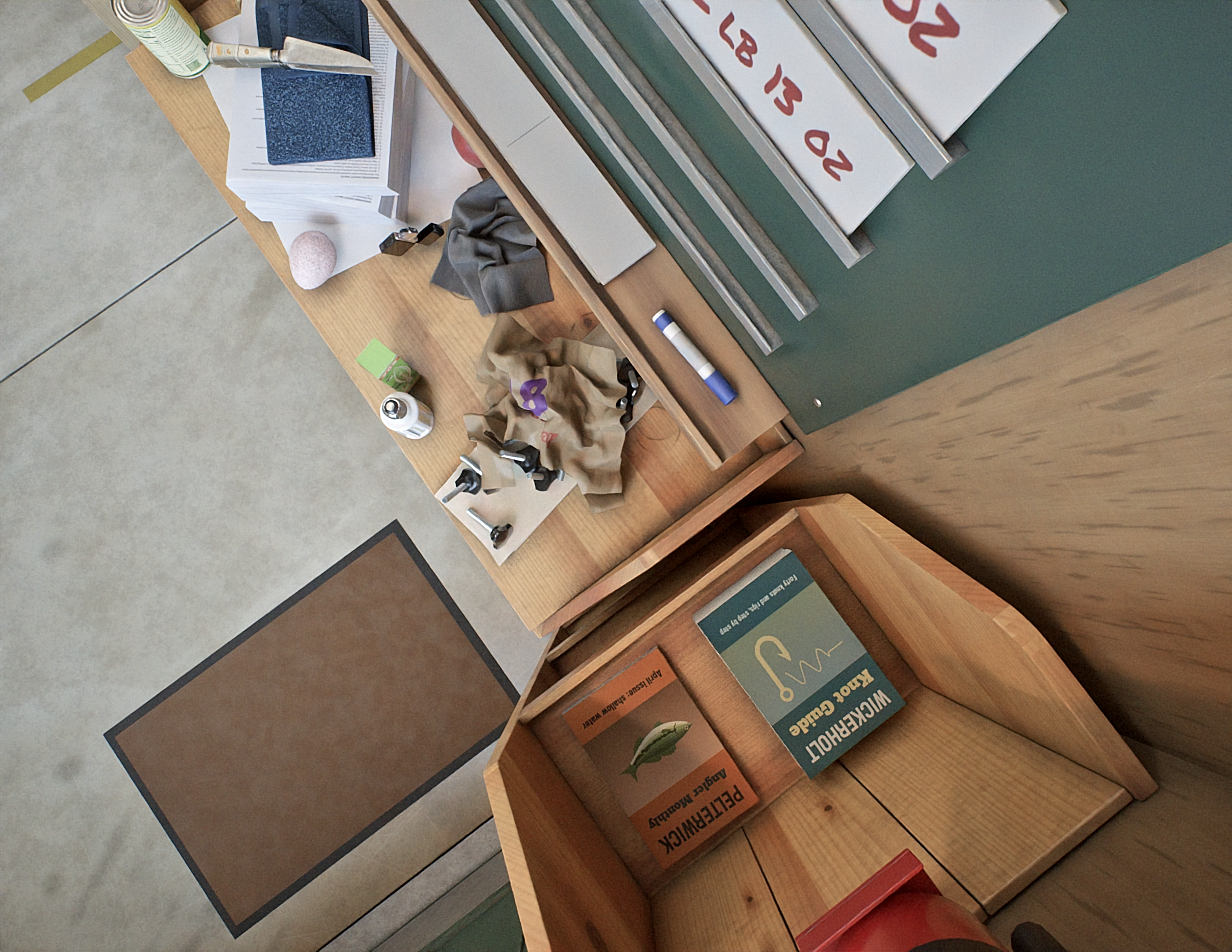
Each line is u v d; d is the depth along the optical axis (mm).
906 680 803
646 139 580
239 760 1618
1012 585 553
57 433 1690
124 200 1742
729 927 642
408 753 1619
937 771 642
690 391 698
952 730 684
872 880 402
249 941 1589
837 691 746
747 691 746
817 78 337
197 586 1659
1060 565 472
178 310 1718
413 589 1653
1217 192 218
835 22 286
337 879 1601
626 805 776
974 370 417
